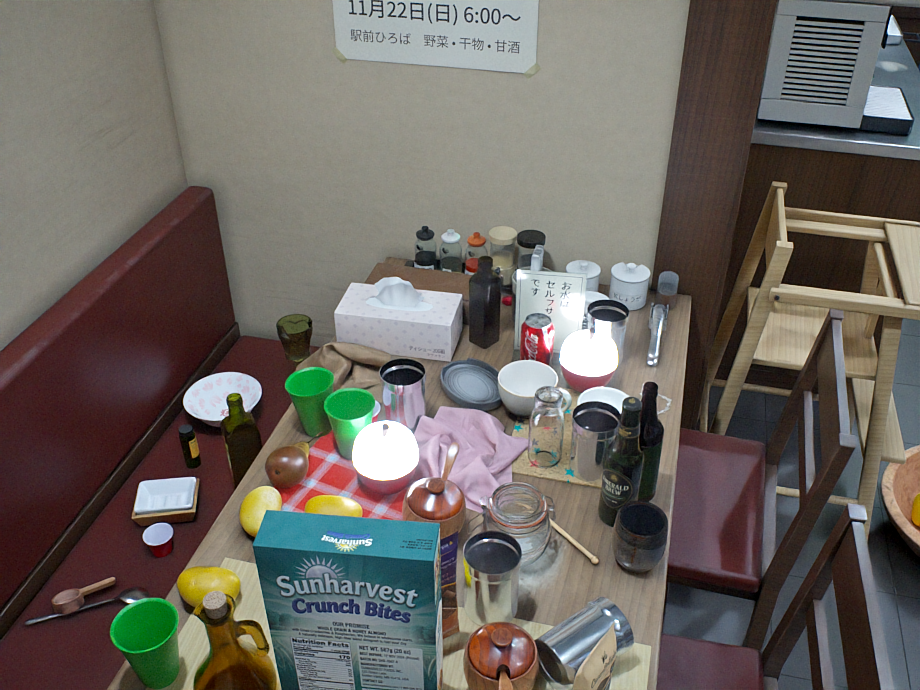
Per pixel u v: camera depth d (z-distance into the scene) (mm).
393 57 1845
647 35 1695
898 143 2324
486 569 1291
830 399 1603
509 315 1899
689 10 1640
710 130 1754
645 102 1768
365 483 1434
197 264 2094
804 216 2263
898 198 2394
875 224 2228
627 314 1721
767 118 2419
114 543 1763
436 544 987
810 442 1725
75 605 1608
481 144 1906
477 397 1664
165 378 2027
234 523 1416
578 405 1475
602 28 1709
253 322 2348
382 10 1795
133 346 1882
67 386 1682
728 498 1845
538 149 1880
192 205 2046
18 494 1587
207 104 2018
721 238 1875
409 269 1930
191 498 1797
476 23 1762
